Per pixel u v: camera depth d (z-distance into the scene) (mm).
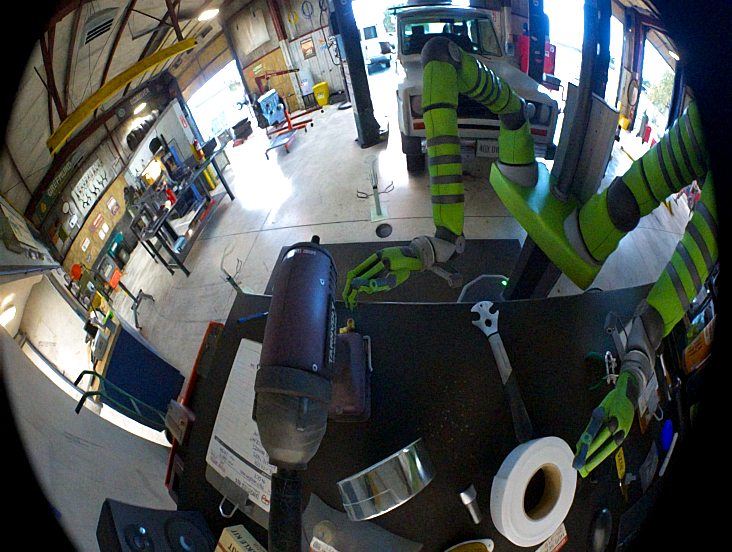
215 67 5377
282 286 192
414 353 376
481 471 222
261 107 3421
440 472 245
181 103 6513
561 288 1226
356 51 2397
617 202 204
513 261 1525
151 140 3247
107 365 775
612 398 90
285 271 203
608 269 1051
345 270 1953
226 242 2840
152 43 2776
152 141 3283
